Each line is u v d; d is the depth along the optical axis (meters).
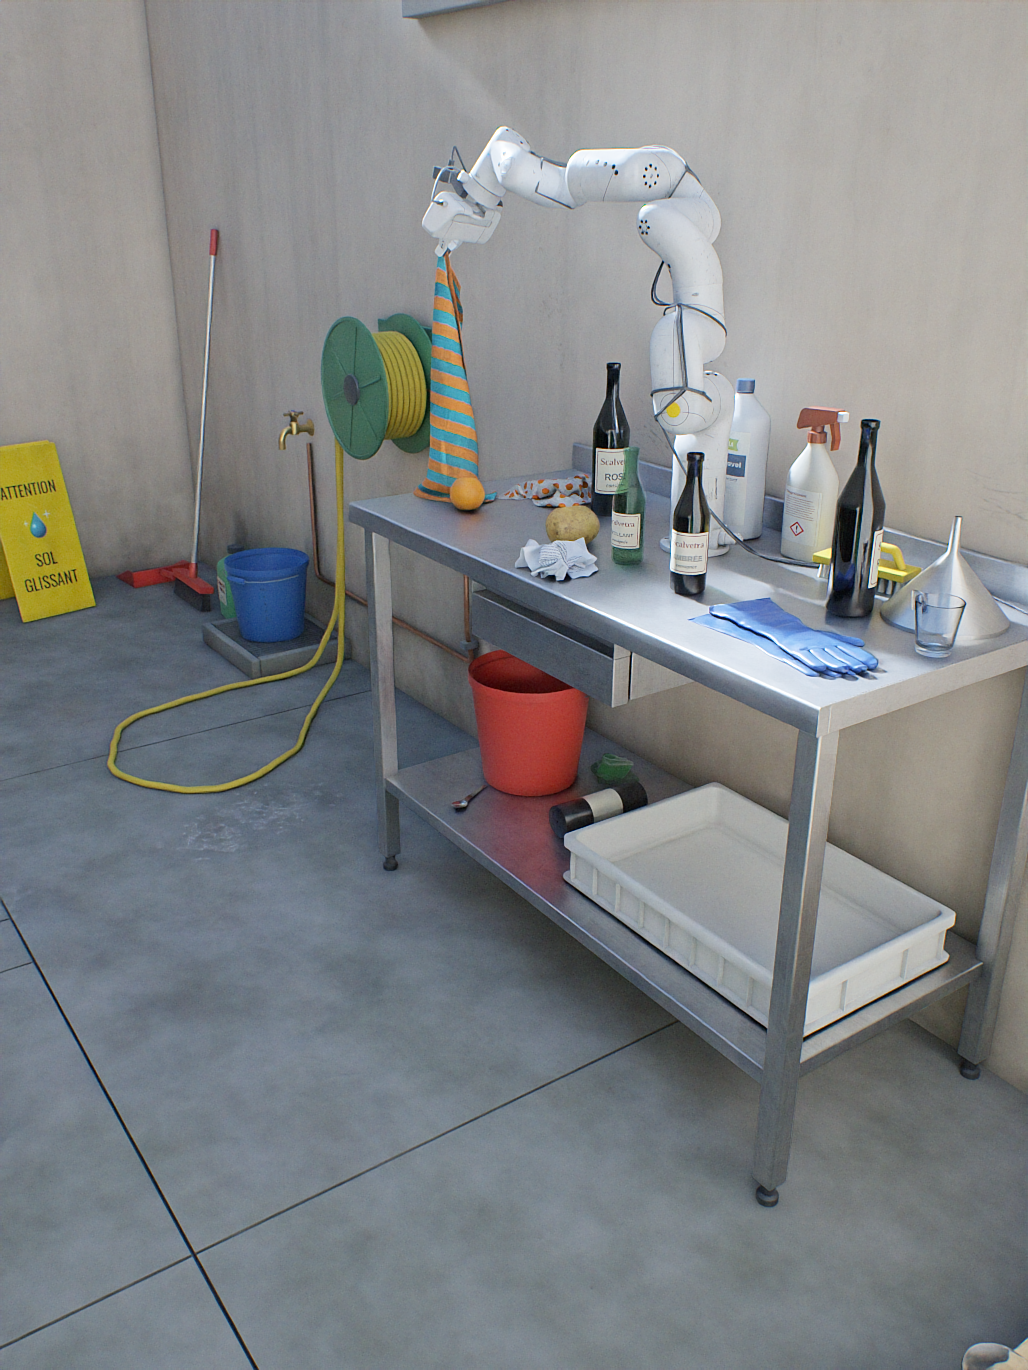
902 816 2.252
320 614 4.247
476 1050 2.254
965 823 2.136
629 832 2.391
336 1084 2.167
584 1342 1.687
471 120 2.887
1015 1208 1.913
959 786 2.129
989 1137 2.056
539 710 2.550
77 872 2.826
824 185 2.088
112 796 3.177
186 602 4.648
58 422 4.651
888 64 1.935
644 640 1.804
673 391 2.010
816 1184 1.957
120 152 4.472
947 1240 1.854
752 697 1.638
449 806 2.613
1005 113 1.793
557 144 2.646
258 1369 1.648
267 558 4.177
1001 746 2.039
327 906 2.700
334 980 2.450
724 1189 1.946
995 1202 1.924
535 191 2.231
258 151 3.859
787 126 2.125
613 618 1.858
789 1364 1.657
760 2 2.115
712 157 2.285
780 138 2.144
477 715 2.650
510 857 2.416
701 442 2.109
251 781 3.258
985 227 1.858
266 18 3.621
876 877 2.182
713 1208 1.909
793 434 2.269
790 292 2.201
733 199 2.265
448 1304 1.743
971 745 2.089
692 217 2.032
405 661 3.786
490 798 2.648
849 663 1.652
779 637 1.745
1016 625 1.835
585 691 1.998
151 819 3.064
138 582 4.807
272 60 3.648
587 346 2.712
